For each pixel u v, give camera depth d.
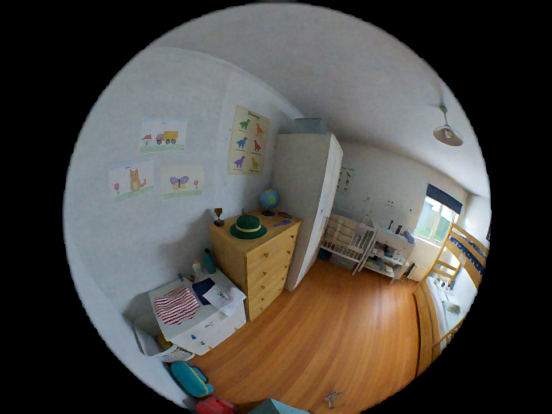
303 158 1.082
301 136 1.029
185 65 0.230
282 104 1.049
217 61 0.349
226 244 0.781
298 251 1.361
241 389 0.303
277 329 1.036
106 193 0.219
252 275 0.793
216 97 0.548
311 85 0.690
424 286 0.937
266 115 0.962
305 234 1.261
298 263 1.400
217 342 0.688
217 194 0.888
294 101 1.048
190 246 0.801
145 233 0.490
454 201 0.723
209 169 0.763
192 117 0.507
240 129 0.826
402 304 1.073
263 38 0.198
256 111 0.859
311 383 0.394
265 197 1.101
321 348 0.792
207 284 0.765
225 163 0.851
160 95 0.263
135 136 0.277
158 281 0.585
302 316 1.216
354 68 0.322
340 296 1.500
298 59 0.388
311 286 1.698
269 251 0.881
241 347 0.769
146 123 0.295
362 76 0.366
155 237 0.554
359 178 2.149
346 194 2.392
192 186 0.700
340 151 1.344
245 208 1.185
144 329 0.342
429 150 0.685
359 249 1.819
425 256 1.384
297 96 0.929
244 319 0.966
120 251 0.331
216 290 0.741
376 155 1.804
